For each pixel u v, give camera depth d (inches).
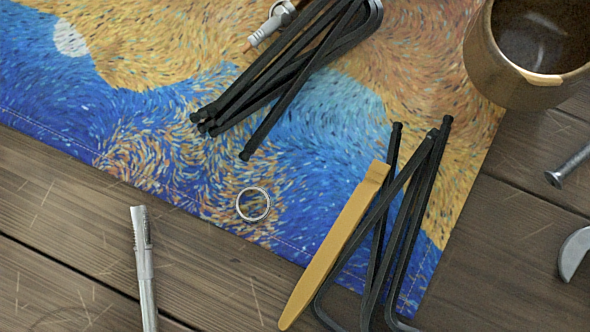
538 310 19.56
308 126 20.68
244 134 20.80
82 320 20.52
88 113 21.26
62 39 21.66
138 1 21.64
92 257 20.74
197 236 20.59
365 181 20.22
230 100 20.20
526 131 20.28
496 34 20.01
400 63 20.73
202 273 20.42
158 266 20.55
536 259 19.75
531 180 20.08
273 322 20.07
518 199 20.02
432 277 19.90
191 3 21.50
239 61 21.12
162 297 20.42
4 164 21.35
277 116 19.95
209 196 20.62
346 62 20.86
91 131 21.18
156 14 21.54
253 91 20.14
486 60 17.71
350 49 20.91
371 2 20.24
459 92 20.47
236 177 20.64
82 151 21.11
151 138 21.00
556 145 20.16
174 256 20.56
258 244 20.31
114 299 20.53
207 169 20.74
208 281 20.38
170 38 21.39
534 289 19.64
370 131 20.52
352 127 20.58
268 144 20.70
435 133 19.46
